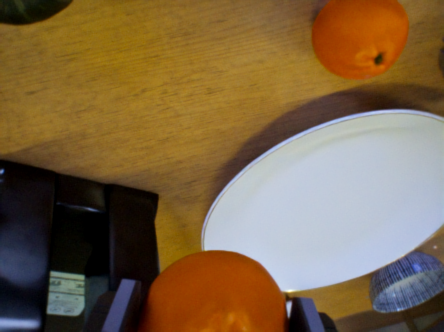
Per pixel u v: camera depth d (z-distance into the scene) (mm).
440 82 363
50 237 305
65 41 275
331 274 527
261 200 417
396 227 497
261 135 368
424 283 599
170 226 433
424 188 453
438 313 2922
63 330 476
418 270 524
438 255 600
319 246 499
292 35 304
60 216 341
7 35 264
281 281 513
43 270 287
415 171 432
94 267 347
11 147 326
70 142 334
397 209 476
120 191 368
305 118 364
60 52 279
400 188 448
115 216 347
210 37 293
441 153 408
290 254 498
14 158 334
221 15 283
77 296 429
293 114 358
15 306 266
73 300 434
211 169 386
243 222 434
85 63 289
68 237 361
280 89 337
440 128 369
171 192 397
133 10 269
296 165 390
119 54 289
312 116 363
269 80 329
